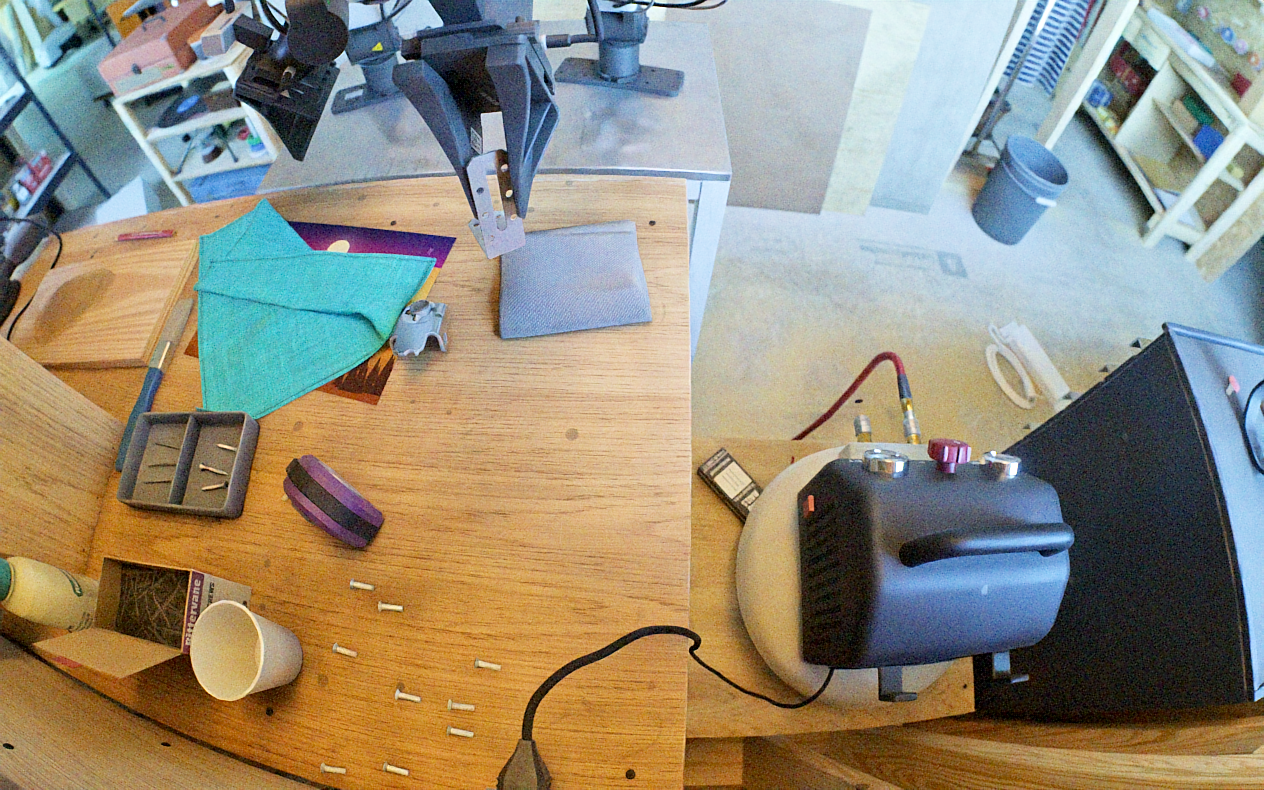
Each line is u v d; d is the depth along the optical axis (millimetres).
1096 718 796
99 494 406
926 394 1496
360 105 731
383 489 432
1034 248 1815
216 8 1239
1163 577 426
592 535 419
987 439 1431
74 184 2148
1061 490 645
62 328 494
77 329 492
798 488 746
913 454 662
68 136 2498
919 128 1549
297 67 418
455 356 491
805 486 674
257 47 395
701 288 866
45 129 2677
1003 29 1187
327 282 522
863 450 665
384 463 443
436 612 388
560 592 398
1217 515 358
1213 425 395
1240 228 1535
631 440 456
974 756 542
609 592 399
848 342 1575
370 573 400
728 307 1622
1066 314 1665
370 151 678
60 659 212
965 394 1498
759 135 1594
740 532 899
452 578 401
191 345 498
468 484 436
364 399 469
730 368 1526
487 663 368
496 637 382
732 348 1556
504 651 377
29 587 242
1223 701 290
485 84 290
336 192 602
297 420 460
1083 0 1196
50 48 3333
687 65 775
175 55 1134
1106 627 507
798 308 1626
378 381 478
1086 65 1293
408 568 403
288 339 498
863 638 458
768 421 1455
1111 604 507
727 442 973
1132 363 512
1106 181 2120
